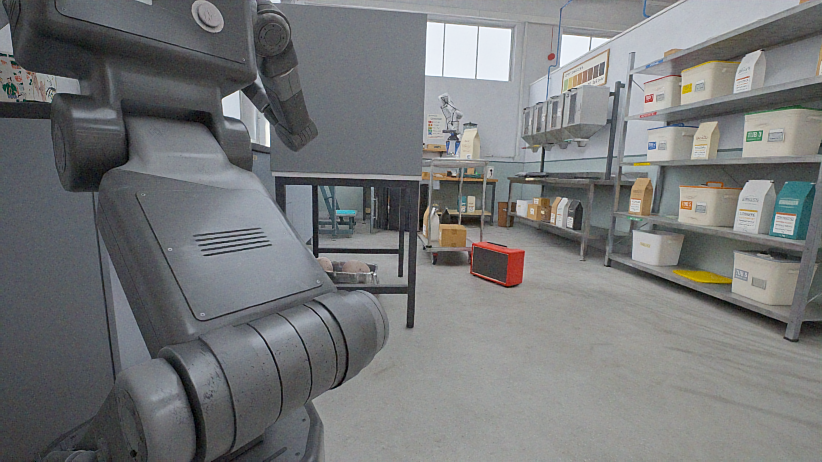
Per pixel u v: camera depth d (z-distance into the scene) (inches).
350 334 16.51
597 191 157.04
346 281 80.60
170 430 10.67
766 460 37.75
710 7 103.33
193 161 19.33
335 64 59.54
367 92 60.78
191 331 13.02
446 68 224.18
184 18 19.90
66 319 31.94
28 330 31.69
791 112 70.66
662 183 121.21
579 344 64.44
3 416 32.68
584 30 224.99
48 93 38.26
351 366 16.55
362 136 61.90
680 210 96.98
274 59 29.57
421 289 92.81
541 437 40.83
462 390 49.53
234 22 22.30
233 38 22.24
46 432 33.42
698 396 49.34
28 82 36.33
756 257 76.58
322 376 15.19
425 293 89.78
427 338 65.07
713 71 87.84
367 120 61.54
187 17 20.04
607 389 50.64
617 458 37.89
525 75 225.30
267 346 13.79
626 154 139.00
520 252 96.67
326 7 57.95
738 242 95.04
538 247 154.31
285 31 28.16
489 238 172.86
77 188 17.54
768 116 74.69
